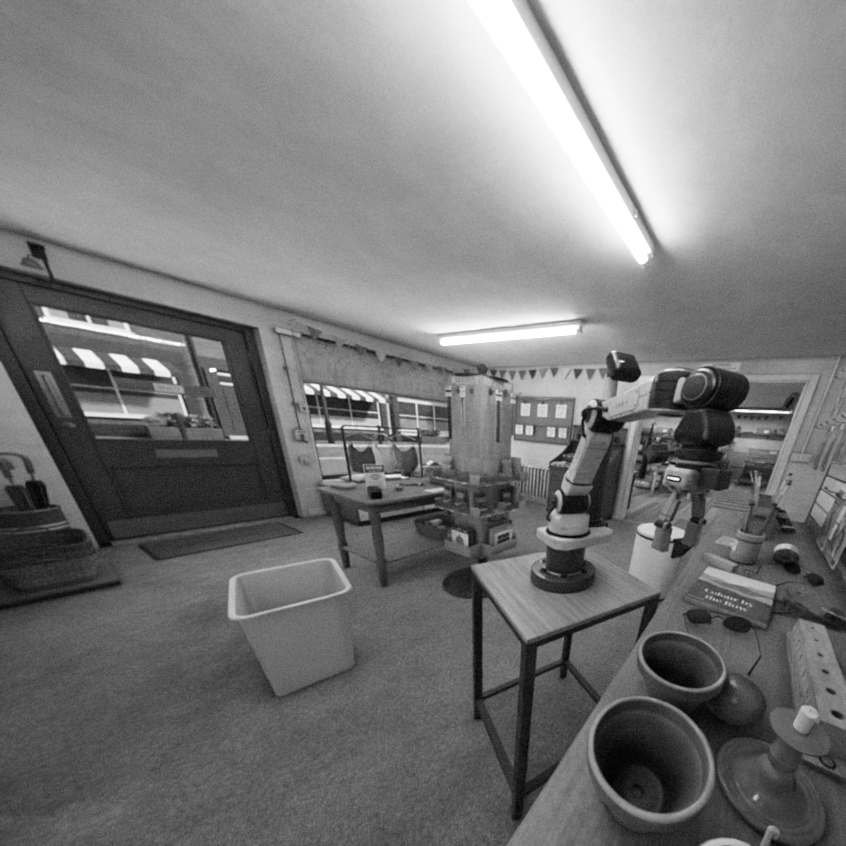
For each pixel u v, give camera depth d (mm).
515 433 4121
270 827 746
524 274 1541
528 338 2620
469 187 1005
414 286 1784
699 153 821
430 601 1736
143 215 1307
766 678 473
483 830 773
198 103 797
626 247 1254
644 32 586
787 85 652
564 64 647
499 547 1793
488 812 810
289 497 2876
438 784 863
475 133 817
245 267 1719
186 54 687
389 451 2948
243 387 2441
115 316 1903
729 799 303
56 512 1743
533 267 1467
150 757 871
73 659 1169
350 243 1391
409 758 923
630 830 277
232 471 2533
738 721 364
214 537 2324
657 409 325
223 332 2278
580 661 1373
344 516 2861
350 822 767
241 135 881
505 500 1790
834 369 2428
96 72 741
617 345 2611
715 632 579
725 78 649
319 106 779
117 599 1534
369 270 1634
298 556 2142
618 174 908
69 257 1674
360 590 1788
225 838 721
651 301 1725
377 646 1363
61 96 809
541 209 1078
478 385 1448
